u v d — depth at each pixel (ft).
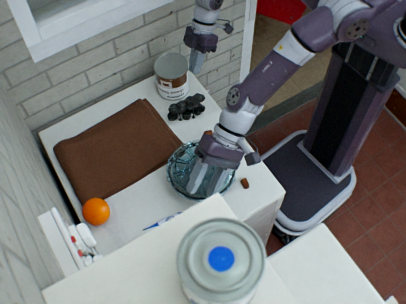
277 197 4.123
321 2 2.576
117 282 1.351
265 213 4.308
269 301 1.318
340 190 6.304
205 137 3.045
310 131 6.213
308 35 2.557
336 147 5.880
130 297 1.326
